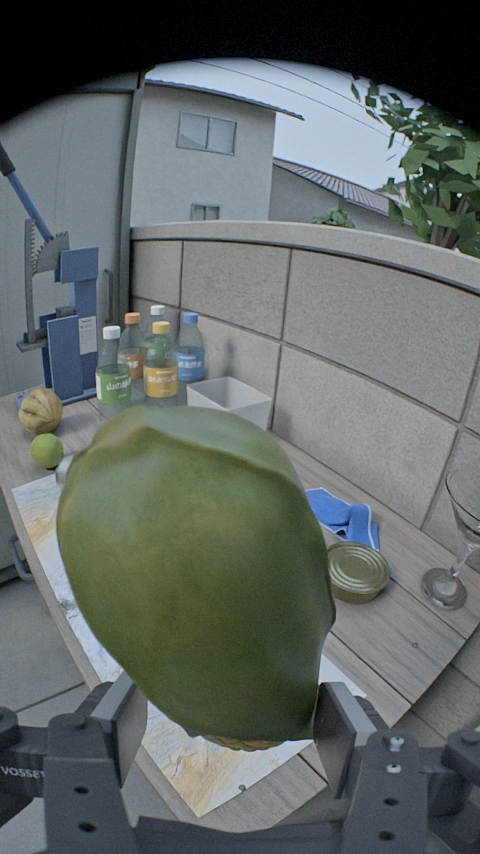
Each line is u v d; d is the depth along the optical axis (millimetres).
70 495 70
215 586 66
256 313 775
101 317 1176
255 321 786
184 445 66
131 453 67
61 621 435
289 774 315
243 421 81
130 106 722
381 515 638
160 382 739
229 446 69
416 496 623
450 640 442
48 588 472
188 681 74
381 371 598
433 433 559
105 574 65
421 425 572
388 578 487
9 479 648
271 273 698
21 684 1128
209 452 66
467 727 637
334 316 628
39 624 1337
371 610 482
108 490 67
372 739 75
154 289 1053
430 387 536
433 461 575
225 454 66
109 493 66
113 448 67
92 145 769
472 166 989
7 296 935
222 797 292
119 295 1138
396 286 510
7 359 1048
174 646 69
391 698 381
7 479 648
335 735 92
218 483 66
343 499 665
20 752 64
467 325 446
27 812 773
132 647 72
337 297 606
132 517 64
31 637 1286
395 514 642
